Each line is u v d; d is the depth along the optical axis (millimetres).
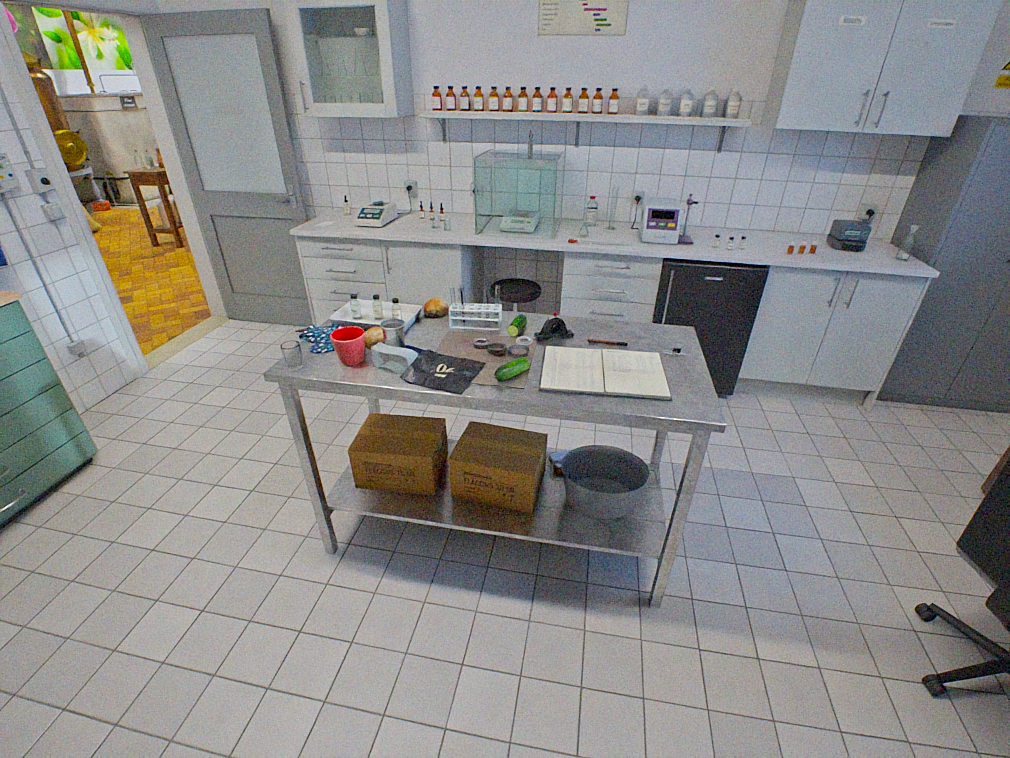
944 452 2597
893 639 1700
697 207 3063
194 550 2008
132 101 7503
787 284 2625
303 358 1619
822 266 2508
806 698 1534
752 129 2791
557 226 3016
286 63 3055
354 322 1779
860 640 1699
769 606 1817
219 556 1985
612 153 2993
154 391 3040
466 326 1833
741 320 2734
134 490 2298
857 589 1877
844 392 2950
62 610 1758
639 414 1364
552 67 2815
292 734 1437
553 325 1730
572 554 2020
